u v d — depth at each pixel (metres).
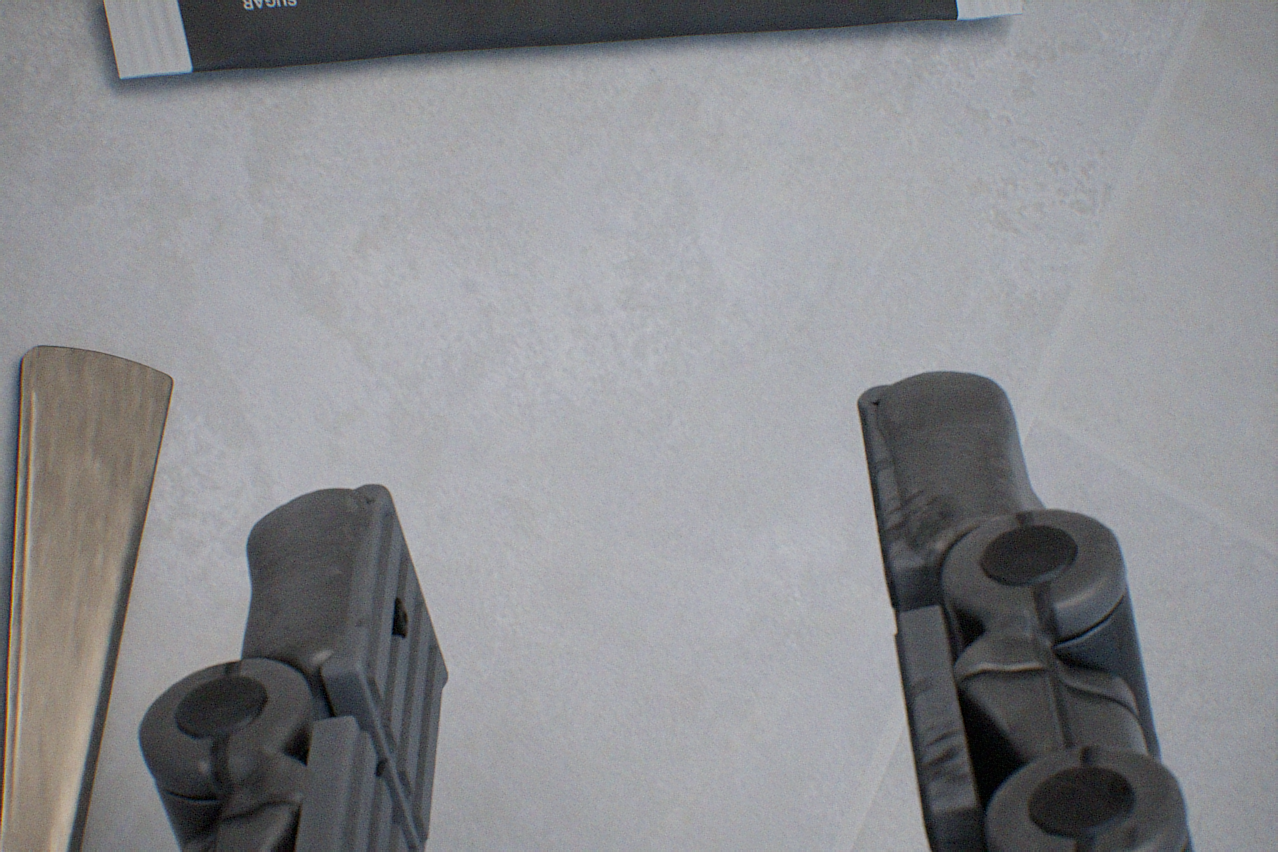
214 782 0.306
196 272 0.403
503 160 0.421
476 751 0.395
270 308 0.405
